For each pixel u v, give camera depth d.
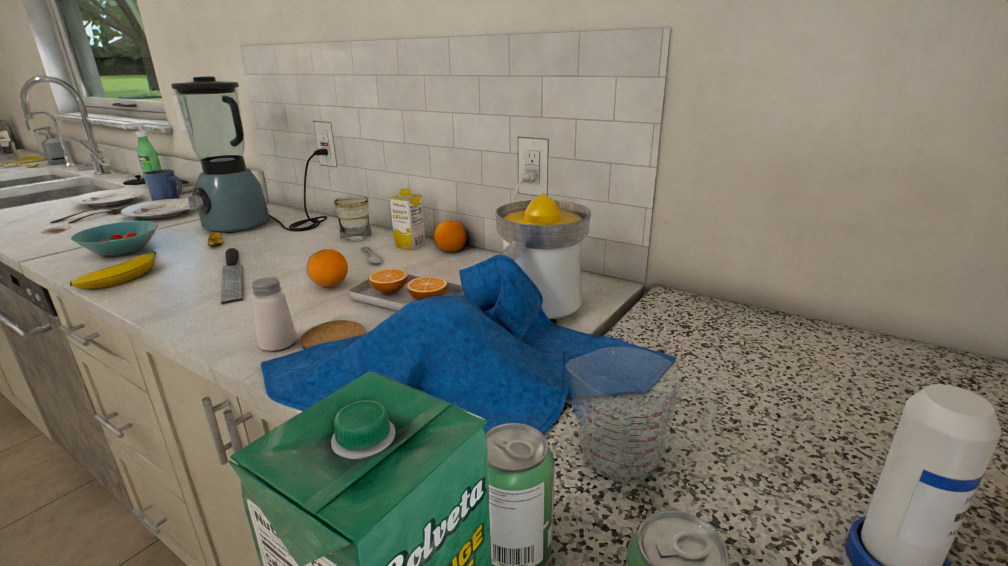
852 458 0.569
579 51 0.944
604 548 0.468
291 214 1.530
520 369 0.659
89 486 1.781
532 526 0.410
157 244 1.288
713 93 0.849
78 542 1.572
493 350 0.657
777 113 0.809
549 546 0.439
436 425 0.276
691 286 0.980
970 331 0.766
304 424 0.278
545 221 0.844
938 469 0.381
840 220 0.810
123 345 1.081
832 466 0.559
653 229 0.984
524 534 0.411
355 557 0.215
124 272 1.053
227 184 1.328
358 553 0.214
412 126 1.224
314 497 0.230
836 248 0.826
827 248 0.833
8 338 1.672
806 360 0.754
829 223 0.820
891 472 0.413
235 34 1.481
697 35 0.834
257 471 0.246
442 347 0.662
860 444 0.590
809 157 0.805
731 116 0.846
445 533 0.265
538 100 1.022
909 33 0.694
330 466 0.249
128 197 1.723
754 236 0.888
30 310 1.394
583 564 0.453
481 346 0.653
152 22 1.697
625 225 1.009
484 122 1.109
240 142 1.292
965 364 0.740
